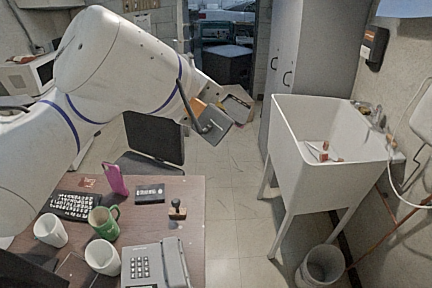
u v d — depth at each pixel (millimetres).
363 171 748
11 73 1124
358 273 975
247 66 2966
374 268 850
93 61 158
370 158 892
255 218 1506
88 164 1888
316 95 1220
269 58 1618
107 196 732
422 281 615
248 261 1242
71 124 220
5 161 136
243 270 1192
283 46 1267
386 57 806
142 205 714
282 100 1152
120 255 555
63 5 1501
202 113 283
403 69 709
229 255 1278
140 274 468
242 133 2326
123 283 436
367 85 1019
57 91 221
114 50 170
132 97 225
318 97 1143
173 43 2419
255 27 2366
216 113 280
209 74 3090
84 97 196
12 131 154
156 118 1123
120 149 2081
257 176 1836
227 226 1454
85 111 225
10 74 1128
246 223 1473
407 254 674
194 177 828
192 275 529
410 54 664
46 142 180
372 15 842
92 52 152
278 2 1230
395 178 780
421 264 620
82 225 617
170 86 254
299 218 1492
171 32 2327
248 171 1882
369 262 900
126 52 183
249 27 3784
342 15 891
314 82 1166
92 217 570
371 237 933
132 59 192
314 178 749
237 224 1467
